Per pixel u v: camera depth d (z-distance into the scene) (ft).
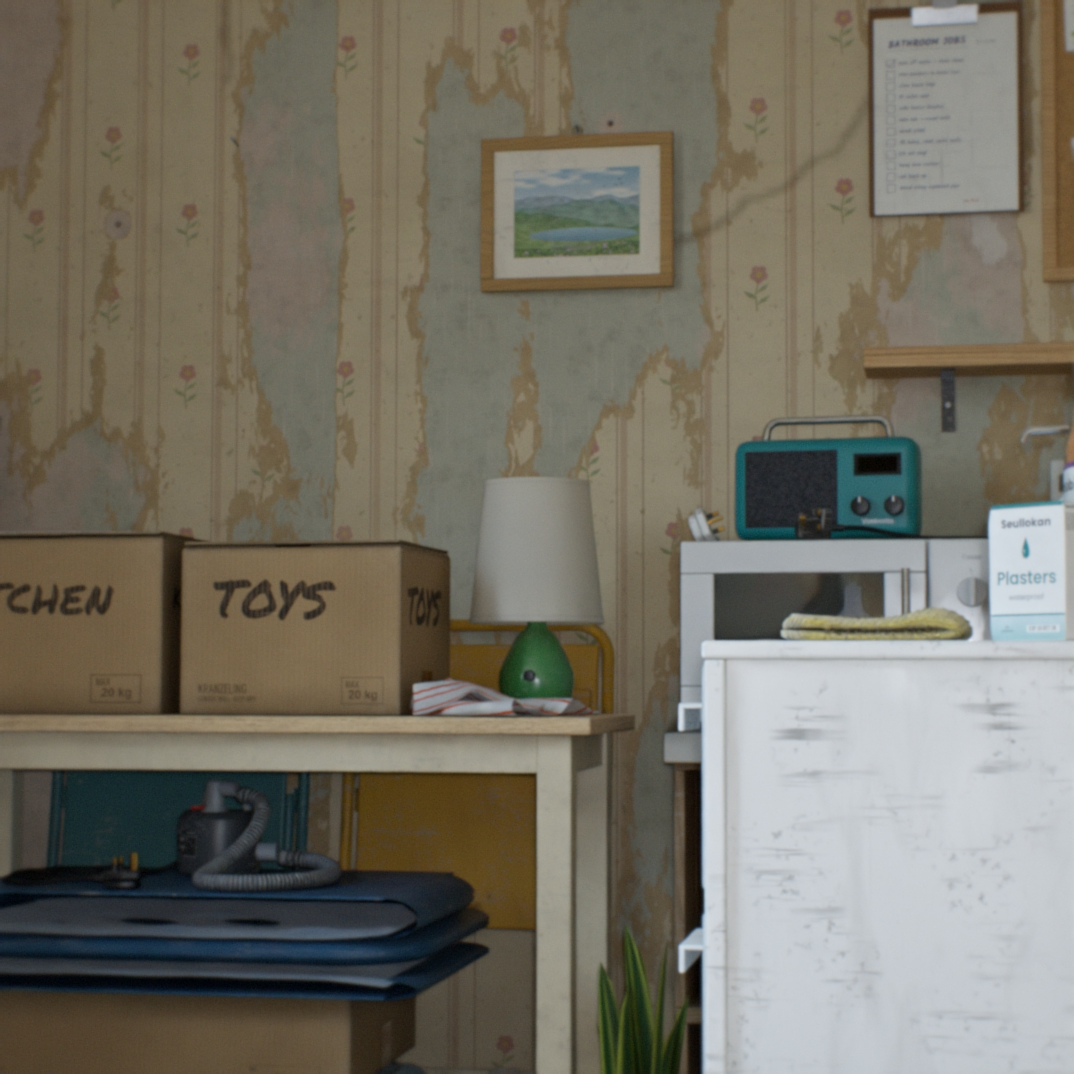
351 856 11.544
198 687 10.059
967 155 11.144
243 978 10.068
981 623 9.756
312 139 11.840
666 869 11.242
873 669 5.635
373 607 9.905
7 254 12.113
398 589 9.887
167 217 11.960
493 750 9.661
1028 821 5.541
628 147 11.474
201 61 11.983
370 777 11.339
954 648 5.575
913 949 5.571
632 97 11.538
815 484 10.493
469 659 11.423
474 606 10.458
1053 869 5.523
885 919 5.589
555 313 11.537
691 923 10.026
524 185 11.560
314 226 11.806
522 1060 11.312
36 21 12.172
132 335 11.952
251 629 10.025
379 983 9.538
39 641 10.178
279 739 9.839
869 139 11.252
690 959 6.025
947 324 11.166
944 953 5.557
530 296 11.567
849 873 5.612
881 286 11.239
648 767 11.293
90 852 11.532
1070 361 10.634
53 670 10.158
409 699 9.994
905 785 5.601
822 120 11.349
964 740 5.582
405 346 11.672
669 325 11.423
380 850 11.258
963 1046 5.534
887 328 11.220
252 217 11.872
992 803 5.560
